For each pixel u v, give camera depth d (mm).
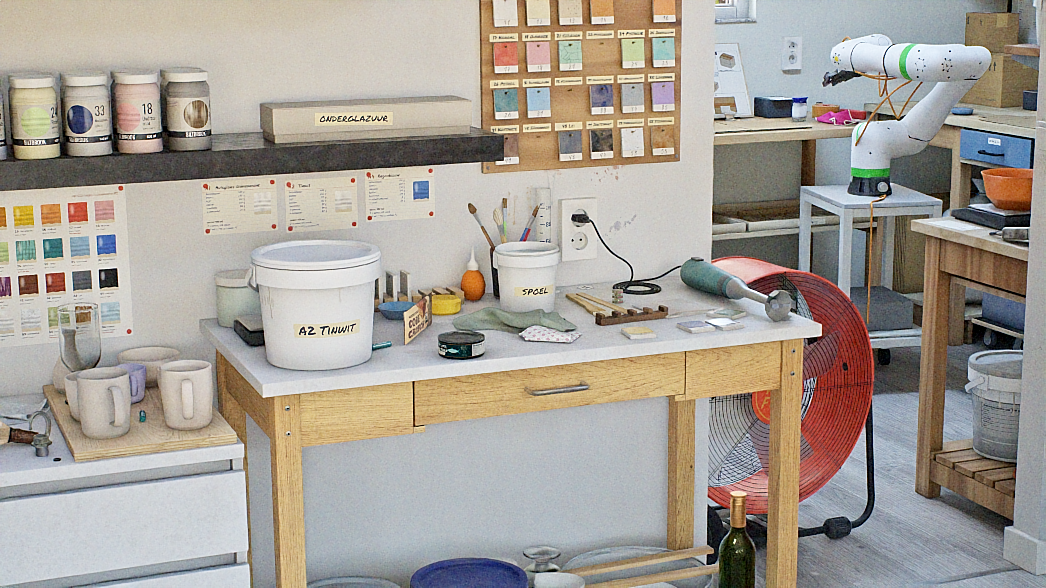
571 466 3684
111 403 2819
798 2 6756
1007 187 4539
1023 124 6130
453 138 3156
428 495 3565
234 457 2859
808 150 6834
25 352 3187
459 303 3315
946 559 4349
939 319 4711
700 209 3684
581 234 3578
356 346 2909
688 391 3161
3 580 2745
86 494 2770
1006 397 4641
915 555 4379
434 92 3399
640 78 3553
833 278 7073
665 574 3392
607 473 3722
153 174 2955
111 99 3029
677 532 3717
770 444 3291
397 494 3537
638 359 3105
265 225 3317
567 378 3056
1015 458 4677
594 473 3709
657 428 3749
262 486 3419
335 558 3511
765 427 4491
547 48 3449
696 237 3694
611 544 3761
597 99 3511
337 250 2971
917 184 7144
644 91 3562
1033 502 4242
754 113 6688
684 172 3652
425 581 3195
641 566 3565
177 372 2853
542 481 3664
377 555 3547
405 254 3442
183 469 2869
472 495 3605
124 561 2816
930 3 6996
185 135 2977
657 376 3127
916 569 4282
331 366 2888
